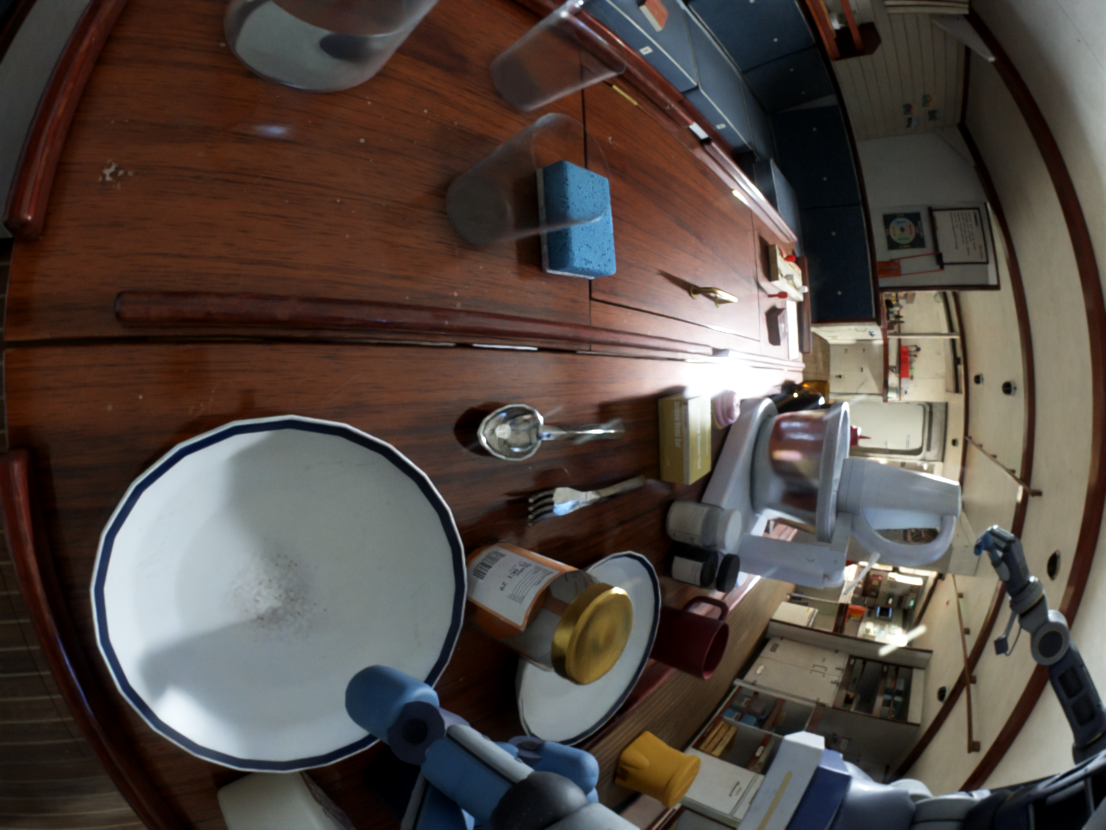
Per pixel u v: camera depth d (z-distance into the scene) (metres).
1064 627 0.252
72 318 0.128
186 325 0.170
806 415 0.621
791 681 3.184
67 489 0.128
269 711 0.190
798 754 0.282
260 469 0.199
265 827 0.137
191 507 0.172
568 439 0.354
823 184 1.879
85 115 0.109
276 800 0.158
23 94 0.233
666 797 1.668
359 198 0.238
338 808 0.206
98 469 0.141
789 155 1.969
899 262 2.112
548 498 0.363
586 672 0.229
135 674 0.127
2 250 0.359
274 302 0.190
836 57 1.297
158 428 0.166
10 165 0.283
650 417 0.482
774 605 4.161
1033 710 0.711
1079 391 0.926
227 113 0.170
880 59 1.351
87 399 0.137
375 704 0.075
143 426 0.160
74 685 0.098
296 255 0.214
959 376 3.979
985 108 1.155
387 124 0.244
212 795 0.154
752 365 0.744
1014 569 0.355
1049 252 1.042
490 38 0.296
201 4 0.135
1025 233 1.271
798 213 1.943
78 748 0.387
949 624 2.588
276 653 0.203
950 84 1.283
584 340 0.363
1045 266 1.124
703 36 1.392
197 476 0.172
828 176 1.853
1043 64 0.477
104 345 0.143
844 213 1.833
